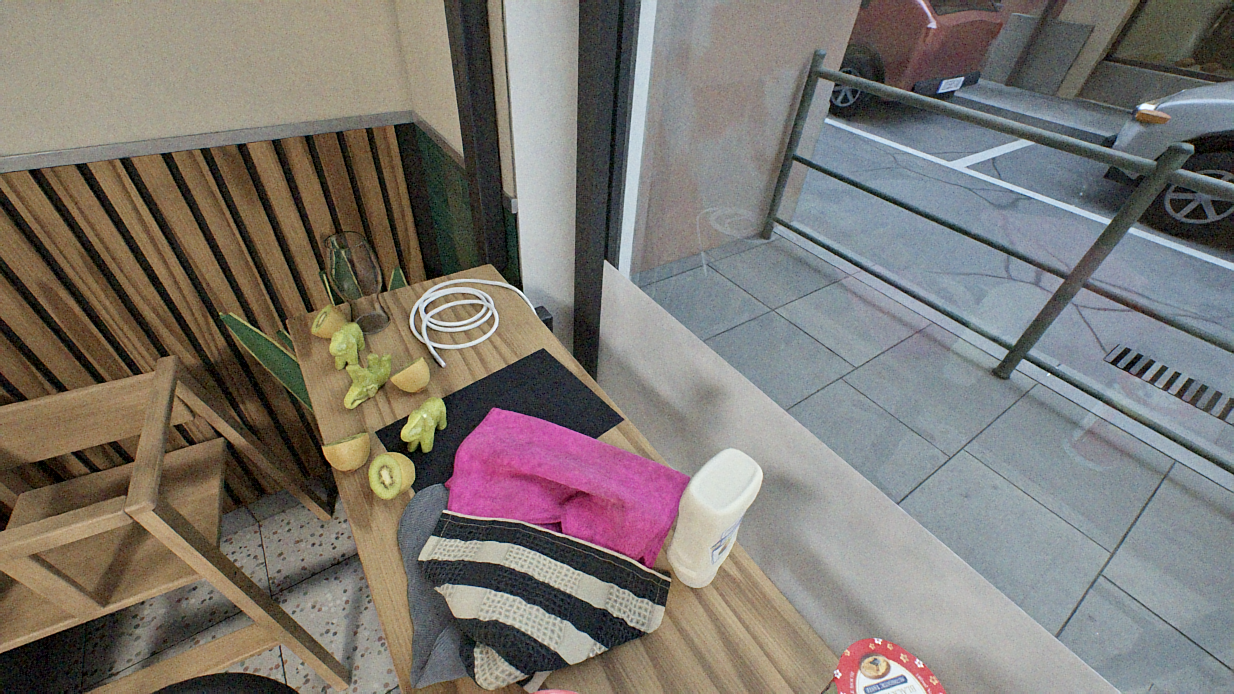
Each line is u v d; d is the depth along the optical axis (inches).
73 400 36.84
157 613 52.13
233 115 37.40
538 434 22.34
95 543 37.03
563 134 31.33
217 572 34.78
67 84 31.87
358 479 20.60
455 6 24.64
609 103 29.47
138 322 41.68
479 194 30.79
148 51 33.06
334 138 41.78
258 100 37.73
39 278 36.24
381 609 16.90
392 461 19.54
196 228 39.90
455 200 42.20
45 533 28.08
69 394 36.59
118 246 37.76
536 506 19.16
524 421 22.90
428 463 21.36
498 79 28.21
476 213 32.45
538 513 19.01
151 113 34.82
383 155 44.70
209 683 23.46
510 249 35.19
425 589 17.14
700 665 16.23
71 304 38.14
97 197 35.85
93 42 31.49
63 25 30.43
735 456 15.69
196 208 39.51
